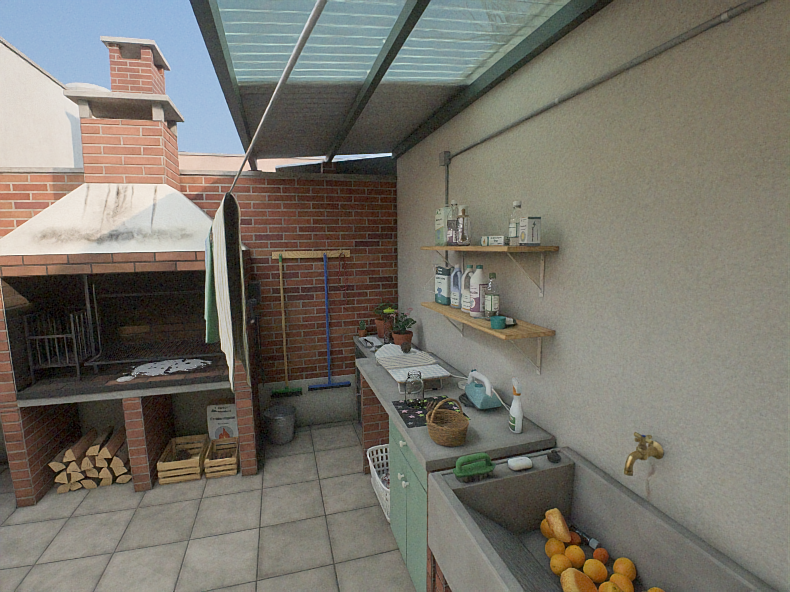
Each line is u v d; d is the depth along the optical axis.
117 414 3.163
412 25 1.295
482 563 0.988
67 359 2.532
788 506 0.828
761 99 0.847
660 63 1.080
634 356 1.224
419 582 1.721
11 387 2.327
